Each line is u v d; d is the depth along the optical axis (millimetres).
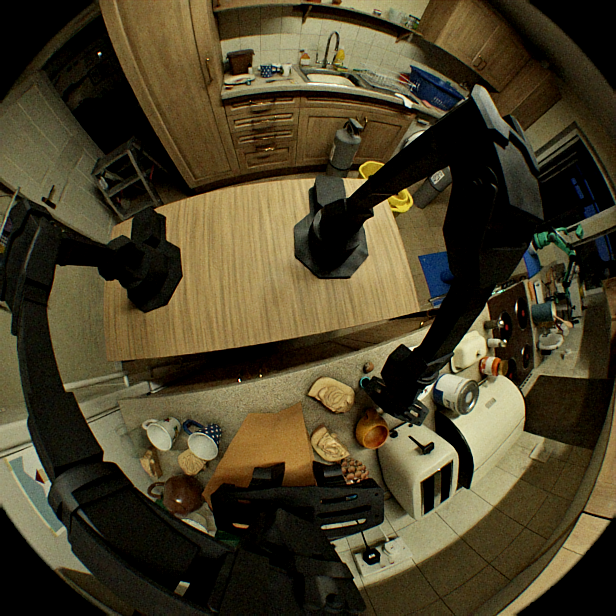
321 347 956
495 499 182
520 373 564
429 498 265
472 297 104
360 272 467
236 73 606
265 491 98
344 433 432
